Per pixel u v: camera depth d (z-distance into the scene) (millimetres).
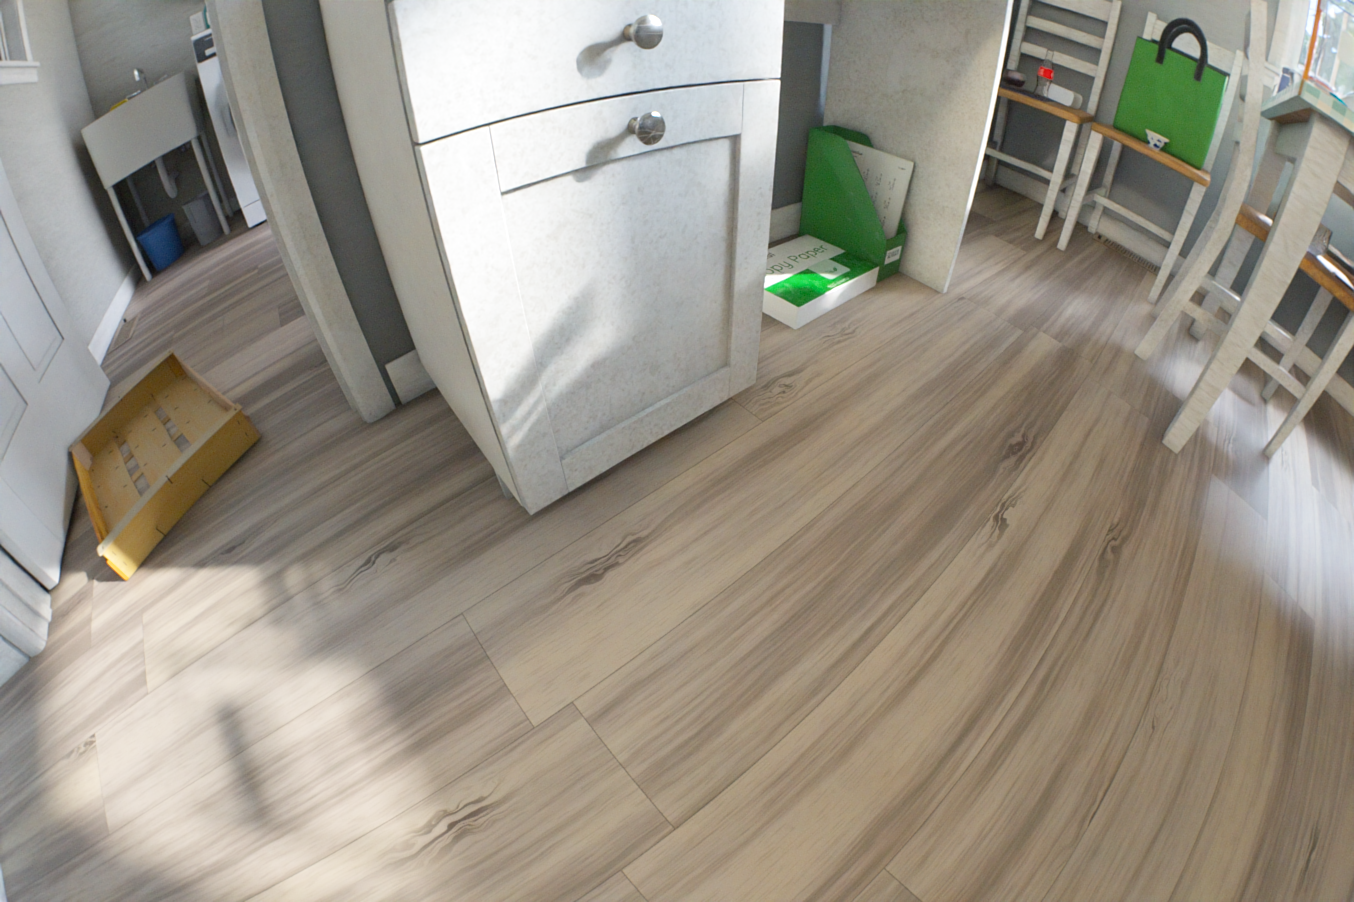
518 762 494
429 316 568
